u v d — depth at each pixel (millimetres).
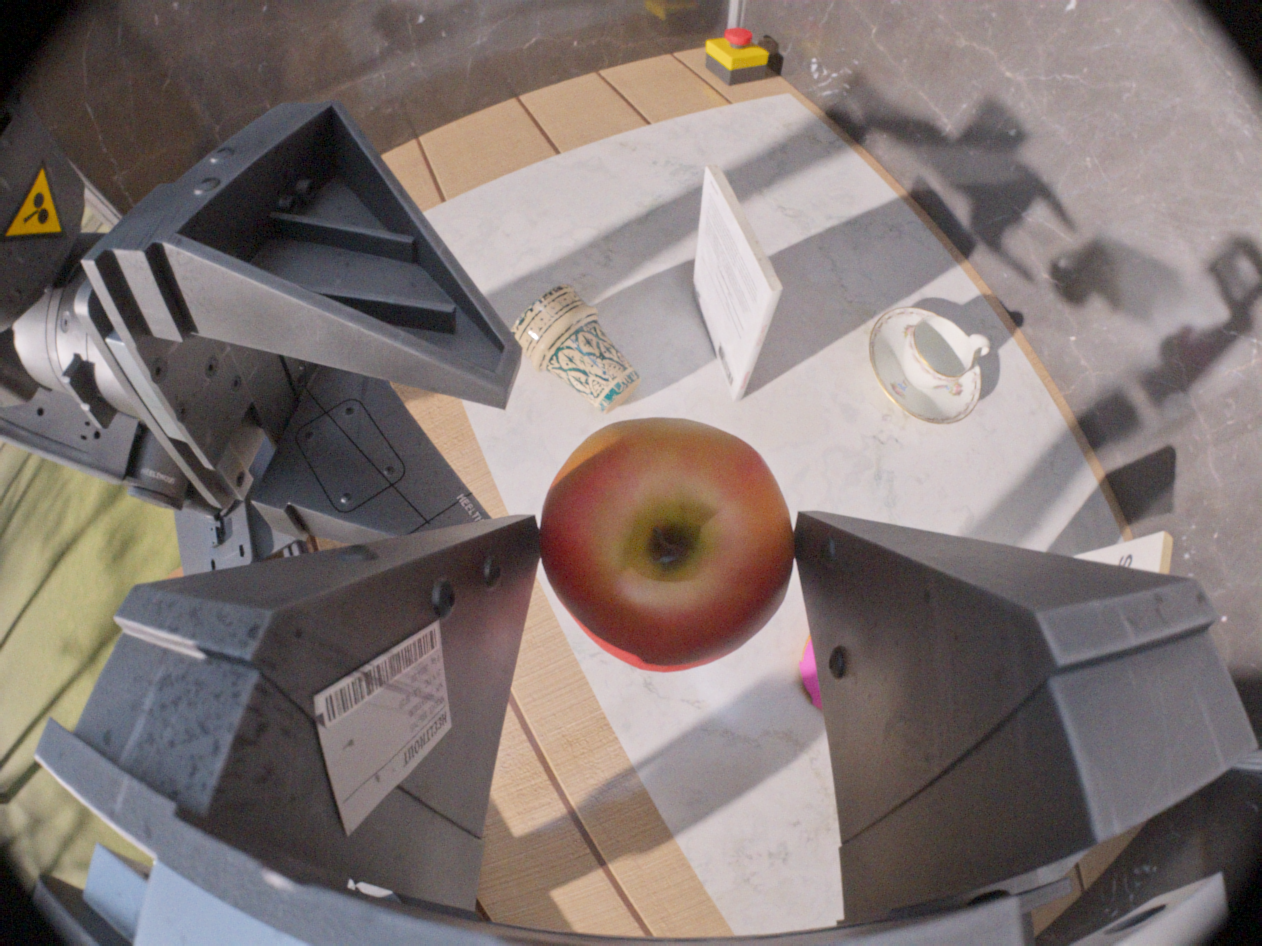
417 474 162
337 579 51
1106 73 224
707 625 102
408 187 589
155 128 349
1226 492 283
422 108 579
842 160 583
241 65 363
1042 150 347
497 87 606
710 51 610
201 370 103
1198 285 250
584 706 416
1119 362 382
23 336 84
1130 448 405
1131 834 327
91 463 259
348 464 157
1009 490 455
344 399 169
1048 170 355
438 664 68
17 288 63
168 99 330
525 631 435
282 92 434
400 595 60
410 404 497
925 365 429
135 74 268
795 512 457
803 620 430
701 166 578
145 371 82
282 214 91
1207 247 223
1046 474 458
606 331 511
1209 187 192
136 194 401
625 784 396
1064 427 473
